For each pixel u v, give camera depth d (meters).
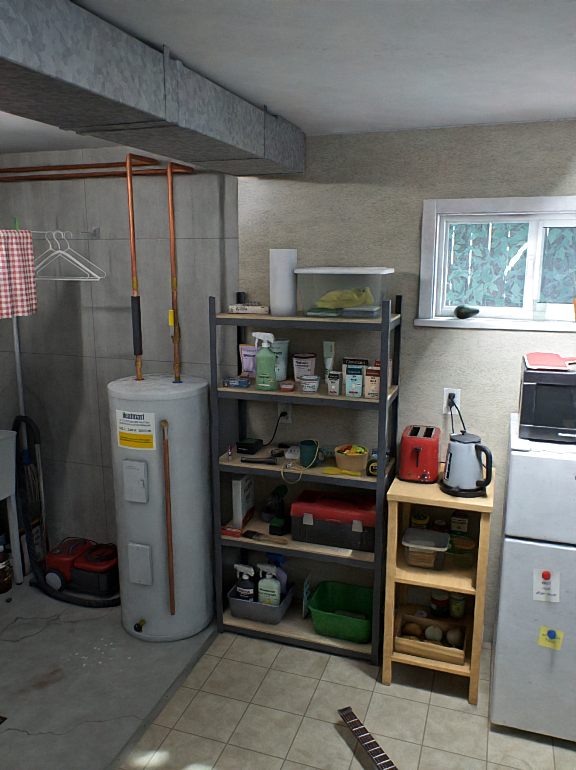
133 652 2.883
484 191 2.581
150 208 3.085
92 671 2.753
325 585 3.101
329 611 3.095
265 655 2.860
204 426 2.903
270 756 2.288
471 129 2.551
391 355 2.840
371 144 2.690
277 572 2.990
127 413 2.749
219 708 2.529
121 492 2.867
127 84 1.433
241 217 2.944
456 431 2.811
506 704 2.354
